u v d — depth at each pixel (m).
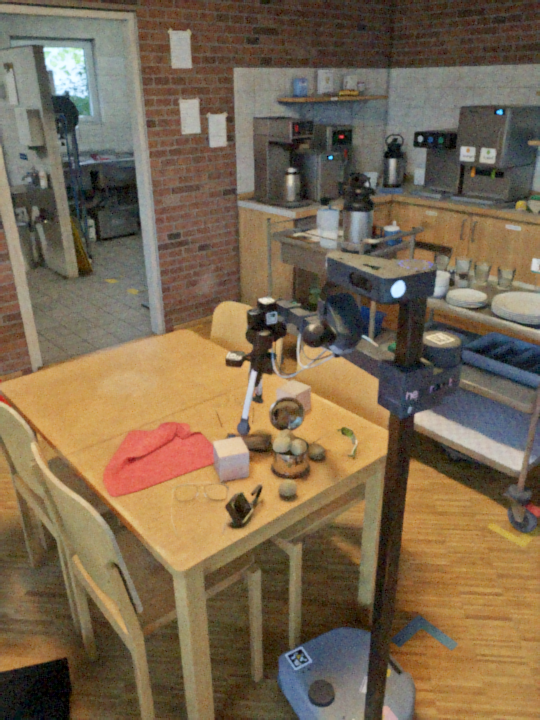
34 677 1.724
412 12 4.797
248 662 1.936
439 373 1.136
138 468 1.648
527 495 2.389
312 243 3.440
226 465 1.574
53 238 5.788
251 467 1.650
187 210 4.255
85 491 2.014
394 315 4.781
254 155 4.298
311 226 3.808
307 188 4.411
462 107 4.153
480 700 1.808
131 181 7.235
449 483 2.782
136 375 2.179
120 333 4.502
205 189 4.294
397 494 1.239
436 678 1.876
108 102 7.380
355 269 1.054
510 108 3.914
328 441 1.765
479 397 2.959
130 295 5.308
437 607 2.129
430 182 4.691
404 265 1.049
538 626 2.050
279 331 1.585
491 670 1.899
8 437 1.797
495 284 2.713
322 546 2.415
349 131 4.614
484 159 4.136
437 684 1.858
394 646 1.984
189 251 4.373
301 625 2.065
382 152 5.376
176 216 4.208
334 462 1.667
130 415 1.917
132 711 1.789
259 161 4.275
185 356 2.326
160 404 1.980
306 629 2.050
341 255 1.120
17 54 5.203
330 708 1.622
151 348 2.400
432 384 1.138
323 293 1.150
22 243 5.935
